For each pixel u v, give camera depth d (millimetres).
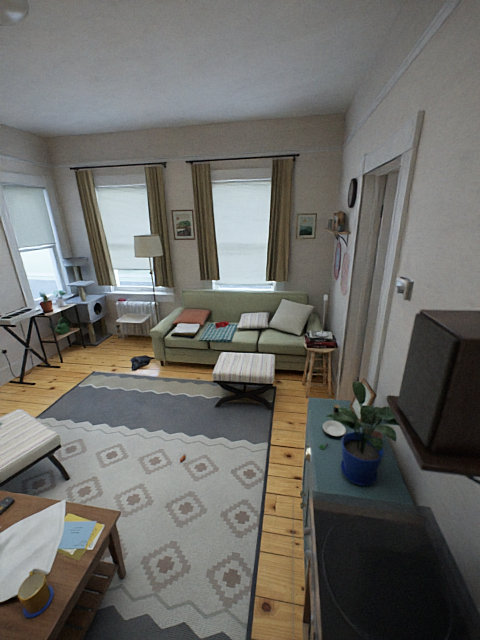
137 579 1487
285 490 1948
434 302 1018
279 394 2976
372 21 1593
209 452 2266
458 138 910
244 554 1583
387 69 1674
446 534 886
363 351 2511
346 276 2620
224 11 1485
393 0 1437
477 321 584
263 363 2767
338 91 2516
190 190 3625
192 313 3654
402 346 1287
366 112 2057
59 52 1817
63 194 3941
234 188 3533
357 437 1130
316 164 3279
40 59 1892
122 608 1377
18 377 3401
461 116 898
